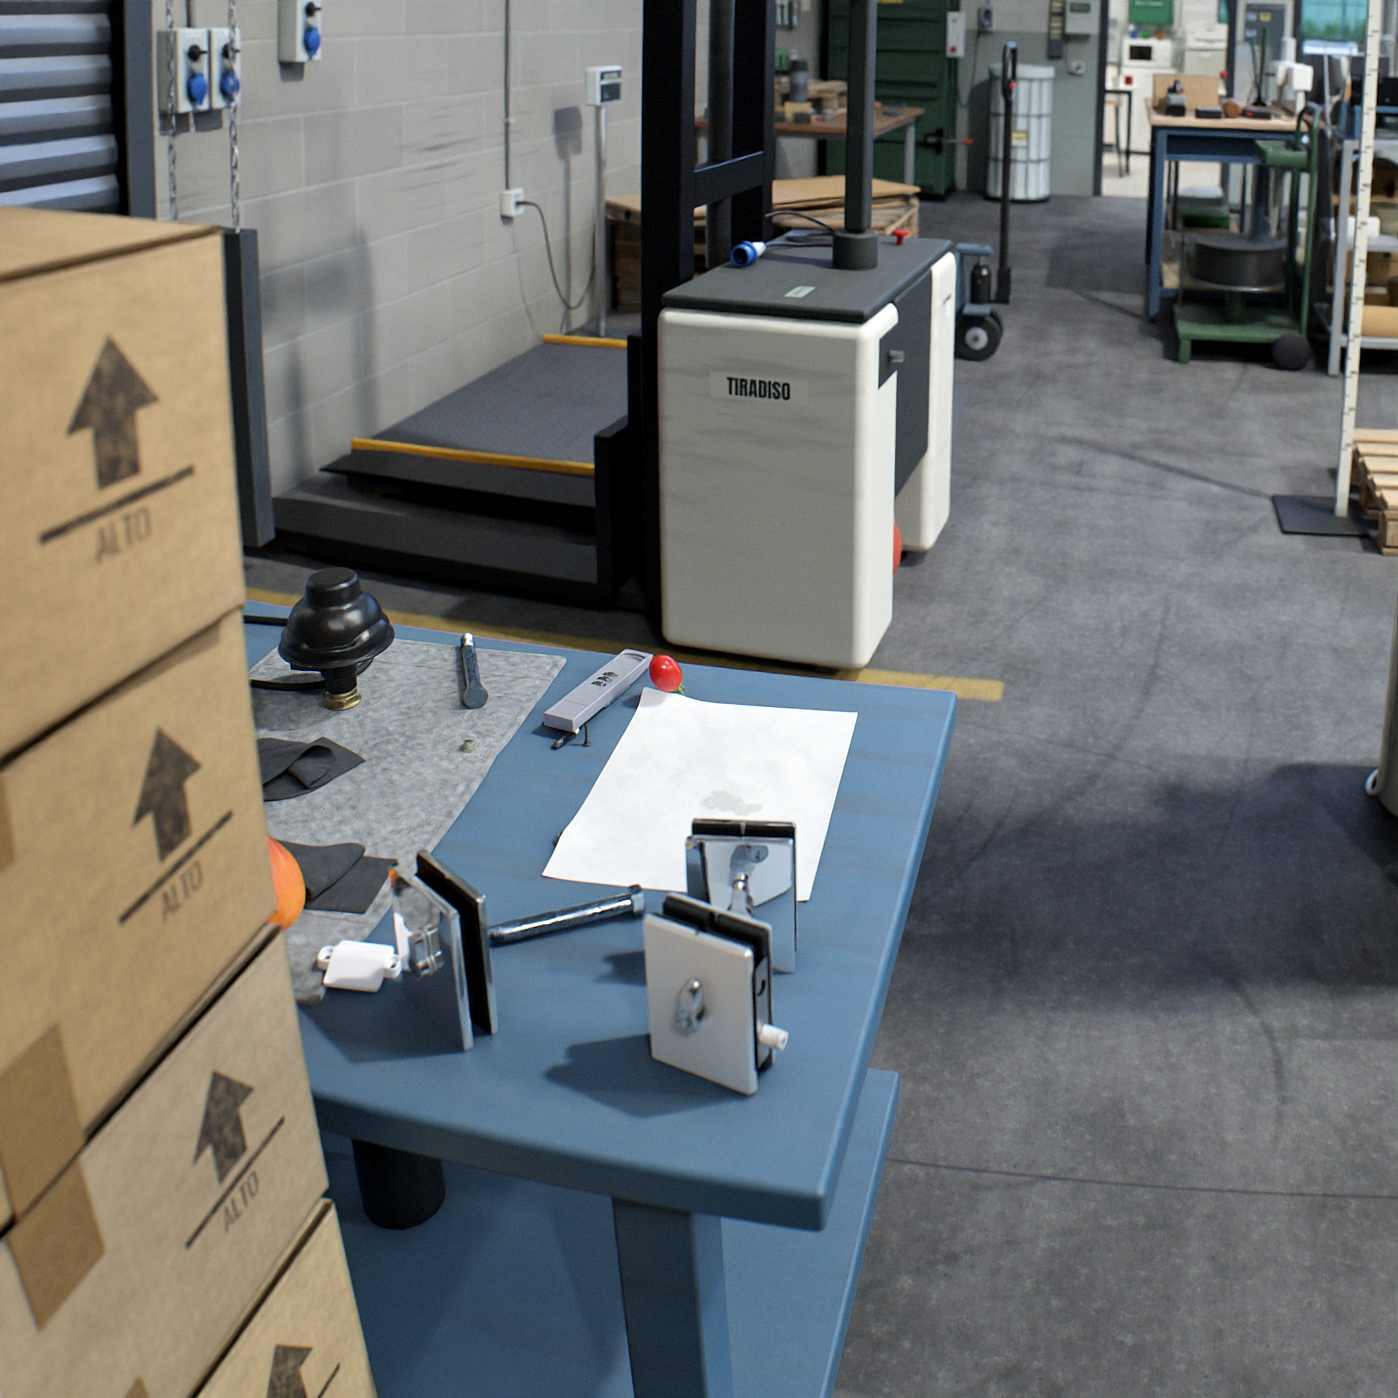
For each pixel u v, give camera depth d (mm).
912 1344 1062
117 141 2432
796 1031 773
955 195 9077
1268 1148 1321
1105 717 2301
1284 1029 1516
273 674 1154
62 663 469
